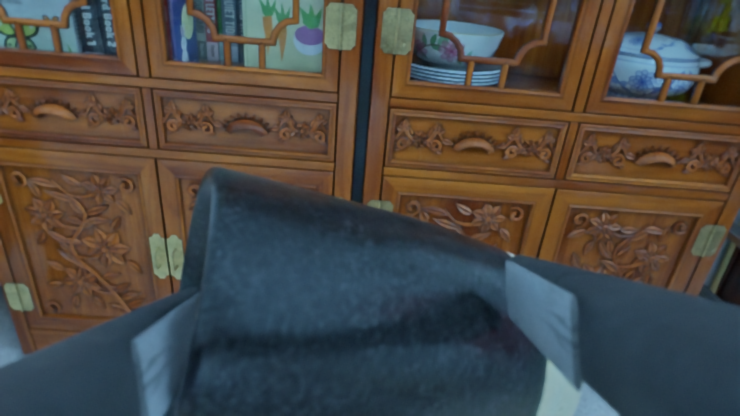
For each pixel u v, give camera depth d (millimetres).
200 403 86
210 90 1023
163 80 1014
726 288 1646
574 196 1131
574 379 80
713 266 1695
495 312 117
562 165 1096
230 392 87
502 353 115
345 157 1090
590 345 75
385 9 949
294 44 1039
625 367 65
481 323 114
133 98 1039
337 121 1055
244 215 99
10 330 1445
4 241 1195
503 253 141
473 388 110
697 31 1286
